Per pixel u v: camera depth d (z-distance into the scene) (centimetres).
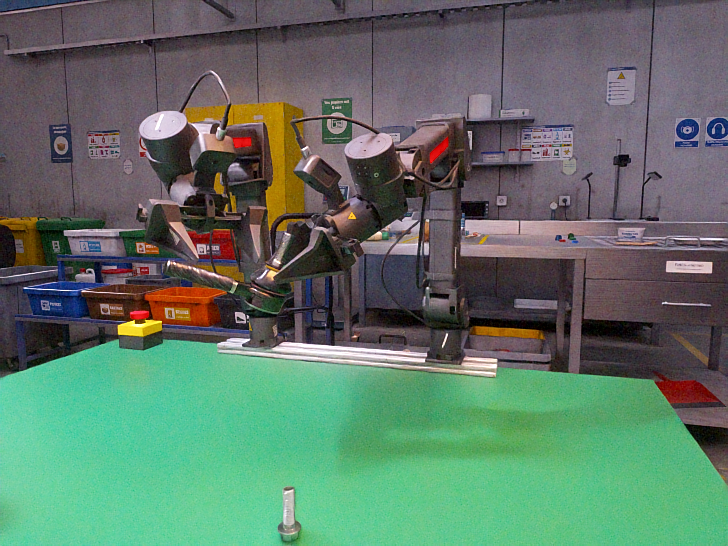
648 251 213.1
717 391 251.4
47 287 331.4
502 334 307.6
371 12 474.0
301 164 65.9
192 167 67.3
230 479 64.0
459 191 99.1
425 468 66.6
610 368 287.3
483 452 70.8
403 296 451.1
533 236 290.0
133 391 94.0
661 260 212.1
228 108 64.5
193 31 523.4
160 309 291.9
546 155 460.4
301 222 71.8
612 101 441.2
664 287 213.0
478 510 57.4
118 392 93.5
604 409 85.4
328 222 65.8
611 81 439.6
